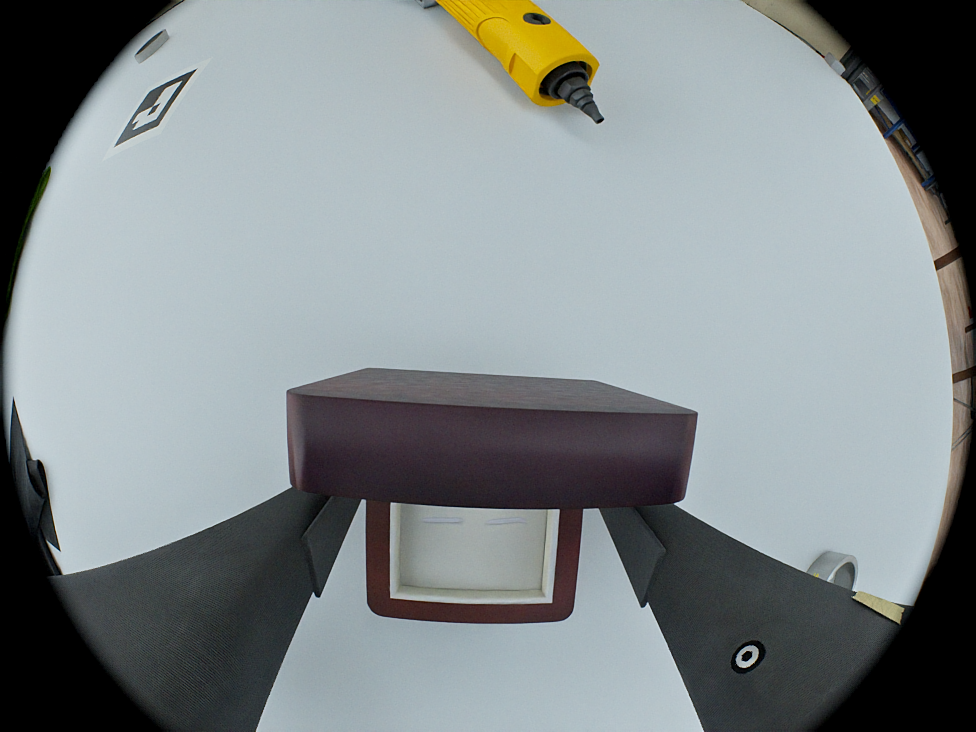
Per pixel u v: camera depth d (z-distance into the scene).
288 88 0.167
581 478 0.060
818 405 0.158
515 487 0.059
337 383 0.074
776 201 0.177
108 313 0.139
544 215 0.161
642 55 0.189
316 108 0.165
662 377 0.154
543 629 0.135
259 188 0.155
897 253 0.192
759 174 0.179
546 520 0.132
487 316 0.152
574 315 0.155
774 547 0.145
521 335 0.152
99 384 0.133
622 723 0.127
